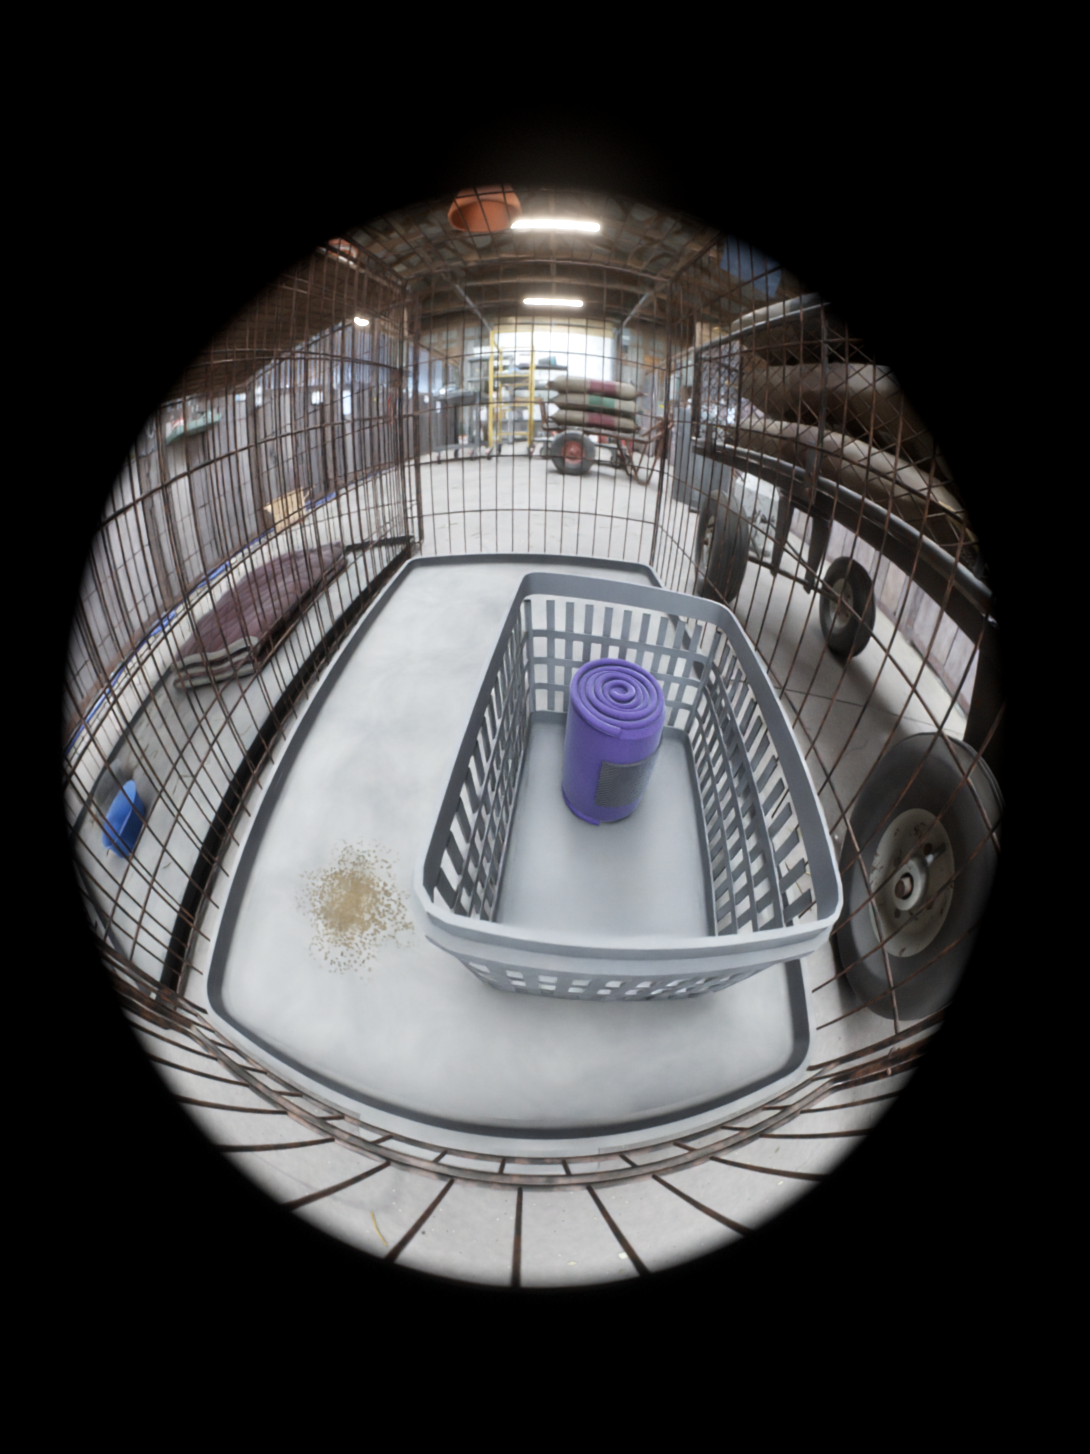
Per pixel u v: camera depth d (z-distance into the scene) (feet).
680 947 0.392
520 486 5.681
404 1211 0.329
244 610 1.926
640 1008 0.783
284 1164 0.302
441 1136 0.471
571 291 14.477
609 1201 0.397
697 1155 0.299
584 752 1.015
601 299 12.475
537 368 19.051
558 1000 0.811
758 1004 0.725
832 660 2.237
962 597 0.270
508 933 0.412
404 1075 0.625
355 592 2.437
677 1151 0.485
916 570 0.449
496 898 0.936
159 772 1.156
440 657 1.800
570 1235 0.317
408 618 2.091
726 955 0.414
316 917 0.894
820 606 2.450
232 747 1.341
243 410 3.799
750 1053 0.623
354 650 1.833
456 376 19.116
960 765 0.258
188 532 3.671
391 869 1.046
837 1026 0.600
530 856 1.097
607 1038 0.732
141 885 0.690
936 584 0.371
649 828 1.165
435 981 0.827
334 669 1.639
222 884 0.916
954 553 0.392
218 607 1.953
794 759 0.637
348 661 1.768
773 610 2.701
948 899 0.317
